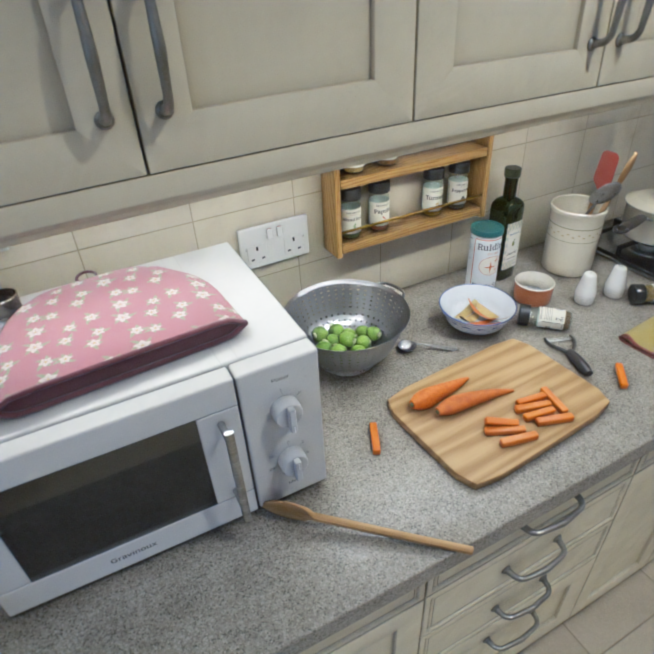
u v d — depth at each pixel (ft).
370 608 2.294
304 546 2.471
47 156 1.746
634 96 2.899
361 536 2.499
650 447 2.923
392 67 2.157
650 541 4.494
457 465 2.743
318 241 3.673
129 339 2.157
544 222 4.671
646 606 5.011
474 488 2.674
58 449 1.902
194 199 2.077
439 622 3.136
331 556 2.423
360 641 2.733
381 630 2.784
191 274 2.687
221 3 1.781
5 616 2.252
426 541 2.410
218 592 2.308
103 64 1.690
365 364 3.237
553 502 2.653
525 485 2.682
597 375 3.318
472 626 3.441
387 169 3.422
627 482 3.427
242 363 2.190
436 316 3.924
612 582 4.578
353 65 2.105
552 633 4.871
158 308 2.338
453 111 2.400
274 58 1.952
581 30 2.503
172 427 2.094
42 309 2.379
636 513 3.959
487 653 3.987
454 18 2.172
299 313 3.581
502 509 2.576
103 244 3.006
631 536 4.215
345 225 3.555
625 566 4.615
